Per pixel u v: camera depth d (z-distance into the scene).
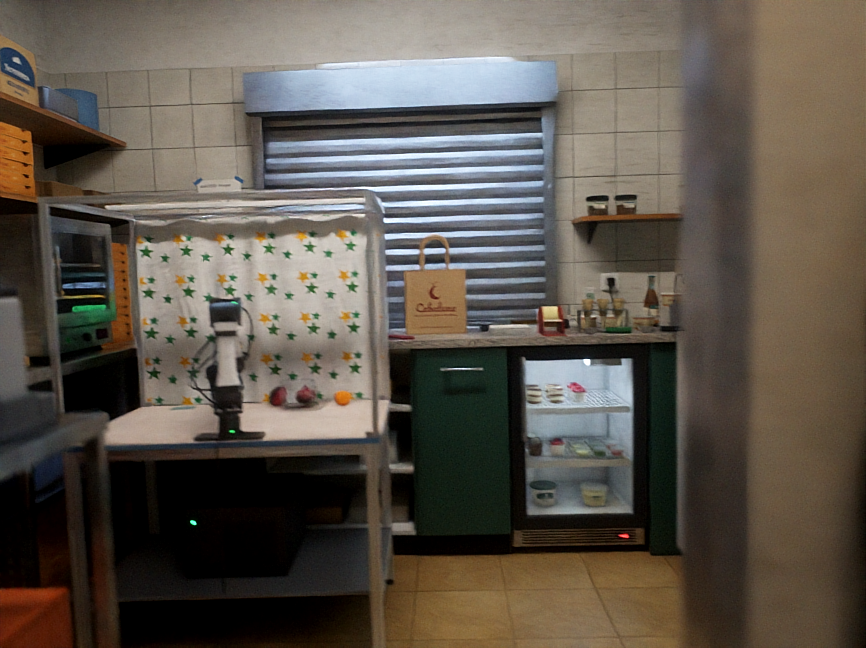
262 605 2.442
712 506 0.791
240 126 3.239
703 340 0.805
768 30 0.749
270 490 2.296
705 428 0.806
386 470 2.540
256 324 2.548
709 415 0.792
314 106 3.053
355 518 2.895
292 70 3.211
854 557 0.795
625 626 2.226
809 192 0.762
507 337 2.696
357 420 2.200
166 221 2.521
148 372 2.561
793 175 0.761
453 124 3.191
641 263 3.243
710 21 0.758
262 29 3.199
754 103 0.755
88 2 3.209
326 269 2.540
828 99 0.753
